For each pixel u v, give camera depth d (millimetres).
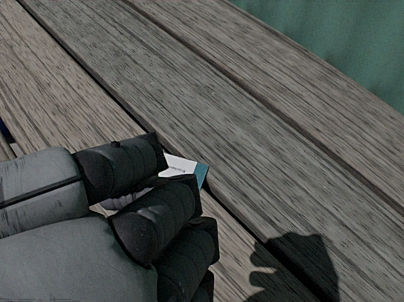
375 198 343
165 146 384
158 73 431
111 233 84
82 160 84
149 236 90
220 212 328
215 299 282
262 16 535
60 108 392
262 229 321
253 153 368
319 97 420
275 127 389
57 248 75
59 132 372
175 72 433
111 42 463
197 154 364
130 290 81
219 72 437
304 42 505
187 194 124
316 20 471
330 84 435
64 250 75
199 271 115
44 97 401
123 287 80
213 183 346
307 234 318
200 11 513
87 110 392
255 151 369
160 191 115
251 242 312
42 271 71
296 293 287
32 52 448
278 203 336
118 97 415
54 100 399
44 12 505
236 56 455
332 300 288
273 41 478
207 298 133
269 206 333
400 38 375
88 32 475
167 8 514
